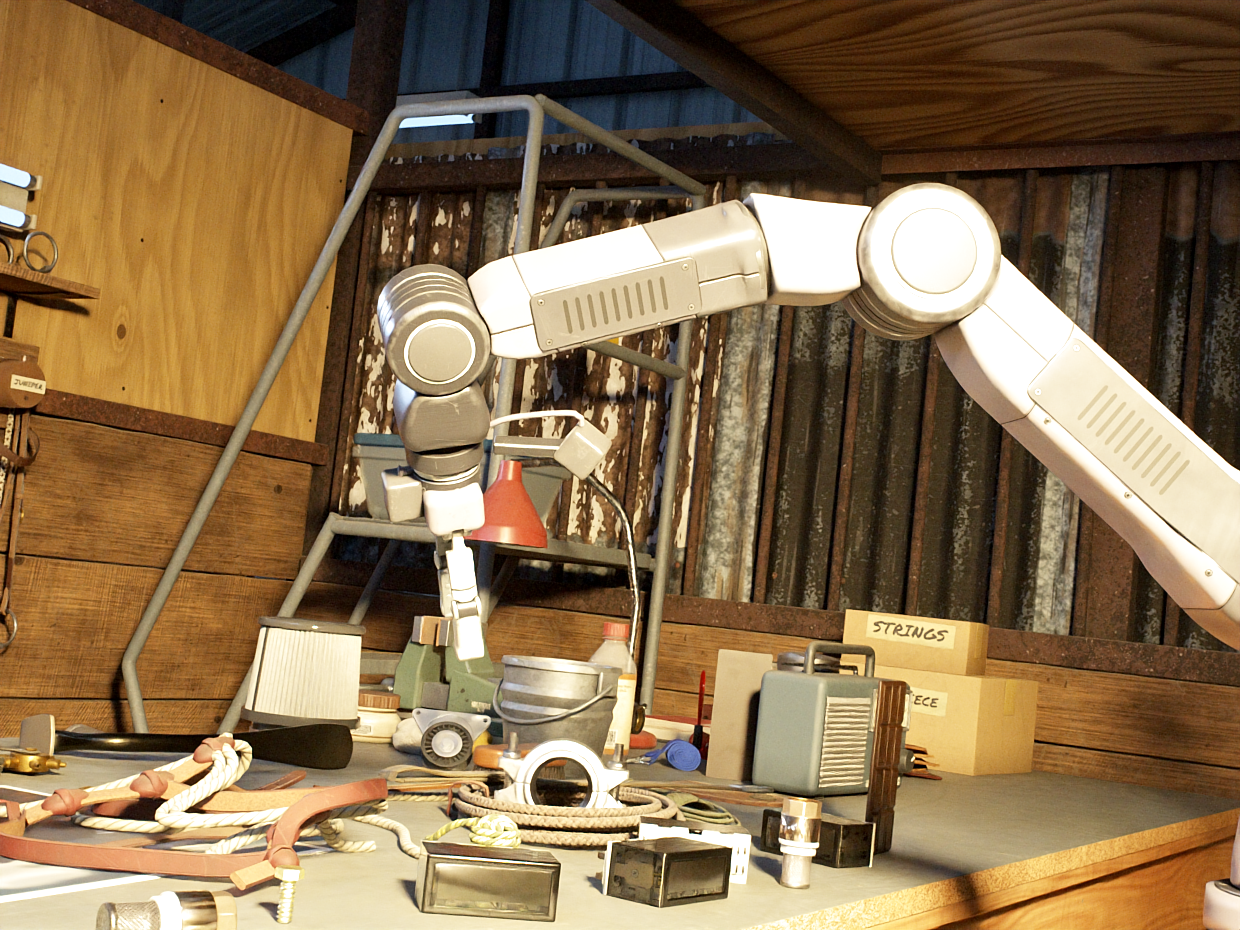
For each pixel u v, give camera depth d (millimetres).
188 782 1429
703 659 3460
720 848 1318
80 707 3498
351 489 4087
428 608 3834
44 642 3411
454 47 8231
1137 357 3133
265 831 1262
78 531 3469
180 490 3704
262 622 2023
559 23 7930
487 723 2010
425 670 2580
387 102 4229
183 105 3658
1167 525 962
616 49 7740
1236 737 2917
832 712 2143
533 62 7980
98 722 3542
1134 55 2684
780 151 3515
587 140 3923
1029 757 2973
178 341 3679
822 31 2729
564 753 1583
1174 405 3112
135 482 3593
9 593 3227
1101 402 963
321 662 2004
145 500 3619
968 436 3306
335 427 4121
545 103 2951
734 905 1303
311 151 4010
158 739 1771
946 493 3332
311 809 1198
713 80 2834
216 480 3219
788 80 2996
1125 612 3086
